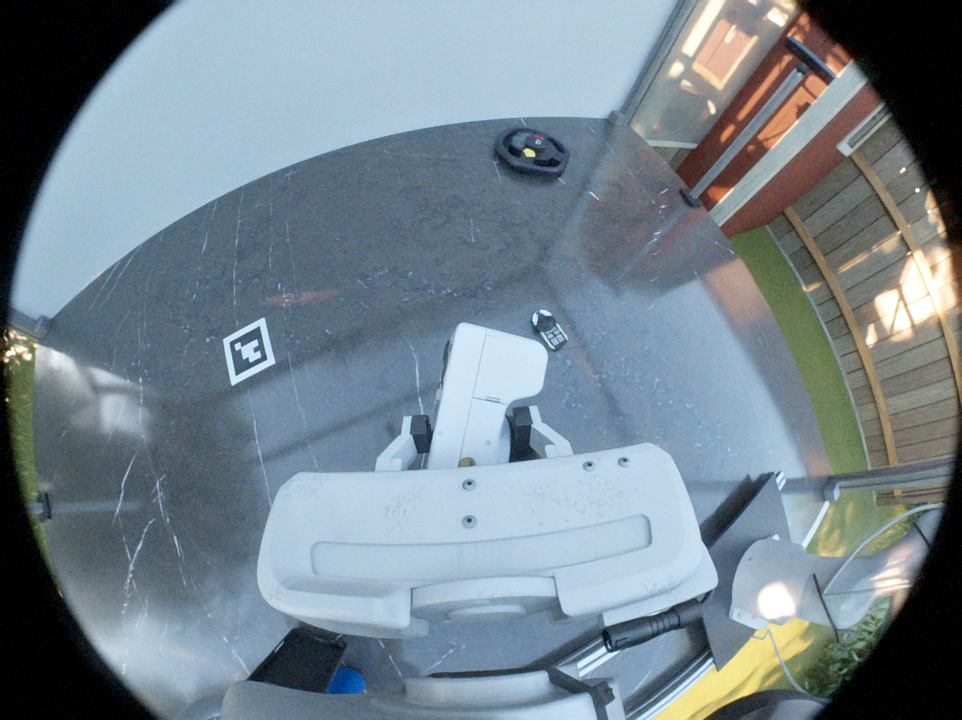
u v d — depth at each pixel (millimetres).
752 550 375
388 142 564
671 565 94
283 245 457
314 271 451
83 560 208
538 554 108
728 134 999
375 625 80
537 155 572
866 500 1477
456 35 391
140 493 295
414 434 171
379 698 66
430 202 523
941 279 648
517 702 55
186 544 295
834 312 1772
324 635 301
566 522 116
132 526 273
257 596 299
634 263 555
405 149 562
